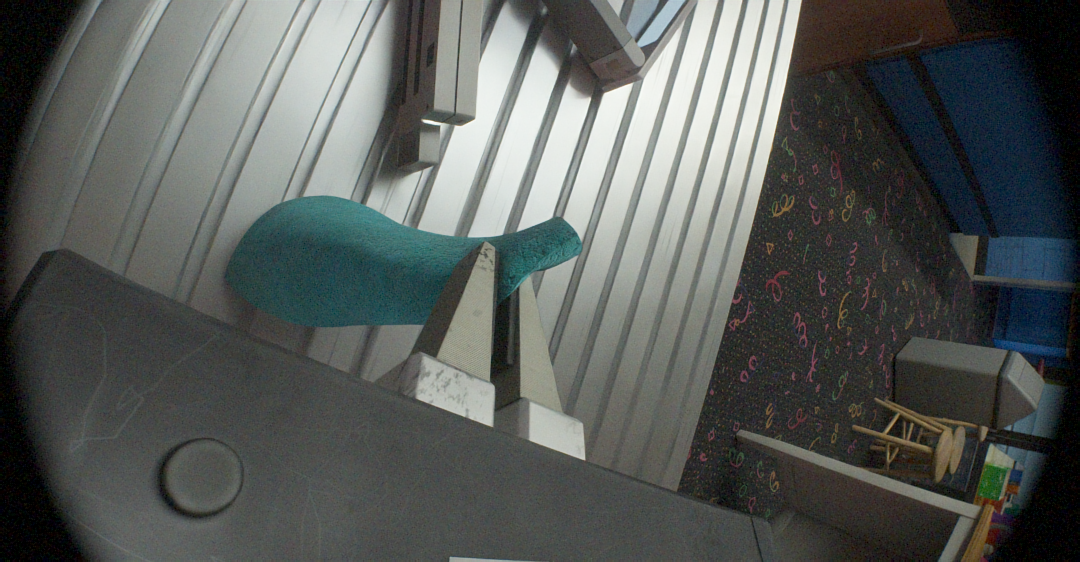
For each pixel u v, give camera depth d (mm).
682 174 463
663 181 450
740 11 513
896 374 2753
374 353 313
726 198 504
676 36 447
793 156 1929
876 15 1021
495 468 55
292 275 181
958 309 3593
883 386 2696
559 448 88
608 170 422
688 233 474
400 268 132
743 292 1789
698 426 1700
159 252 242
